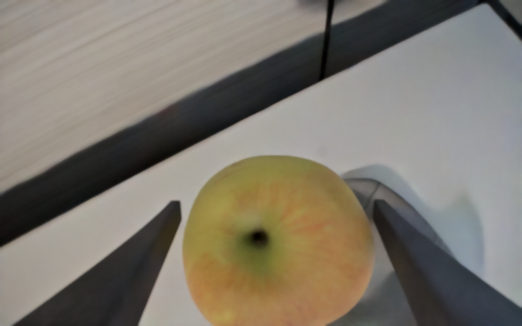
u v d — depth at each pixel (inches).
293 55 17.97
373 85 13.89
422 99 13.69
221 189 5.62
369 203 12.18
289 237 5.17
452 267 4.03
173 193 12.67
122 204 12.57
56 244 12.15
